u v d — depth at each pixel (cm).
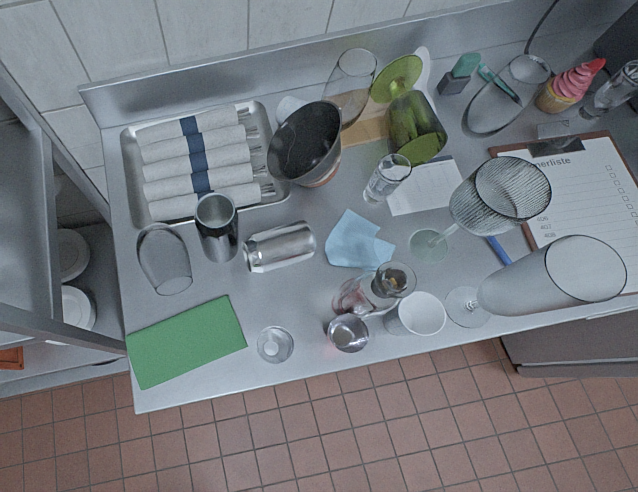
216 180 49.1
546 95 51.9
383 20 50.9
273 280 48.3
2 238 48.0
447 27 52.3
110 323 80.0
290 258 44.1
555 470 114.5
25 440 126.3
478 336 44.6
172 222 50.9
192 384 44.8
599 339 90.8
